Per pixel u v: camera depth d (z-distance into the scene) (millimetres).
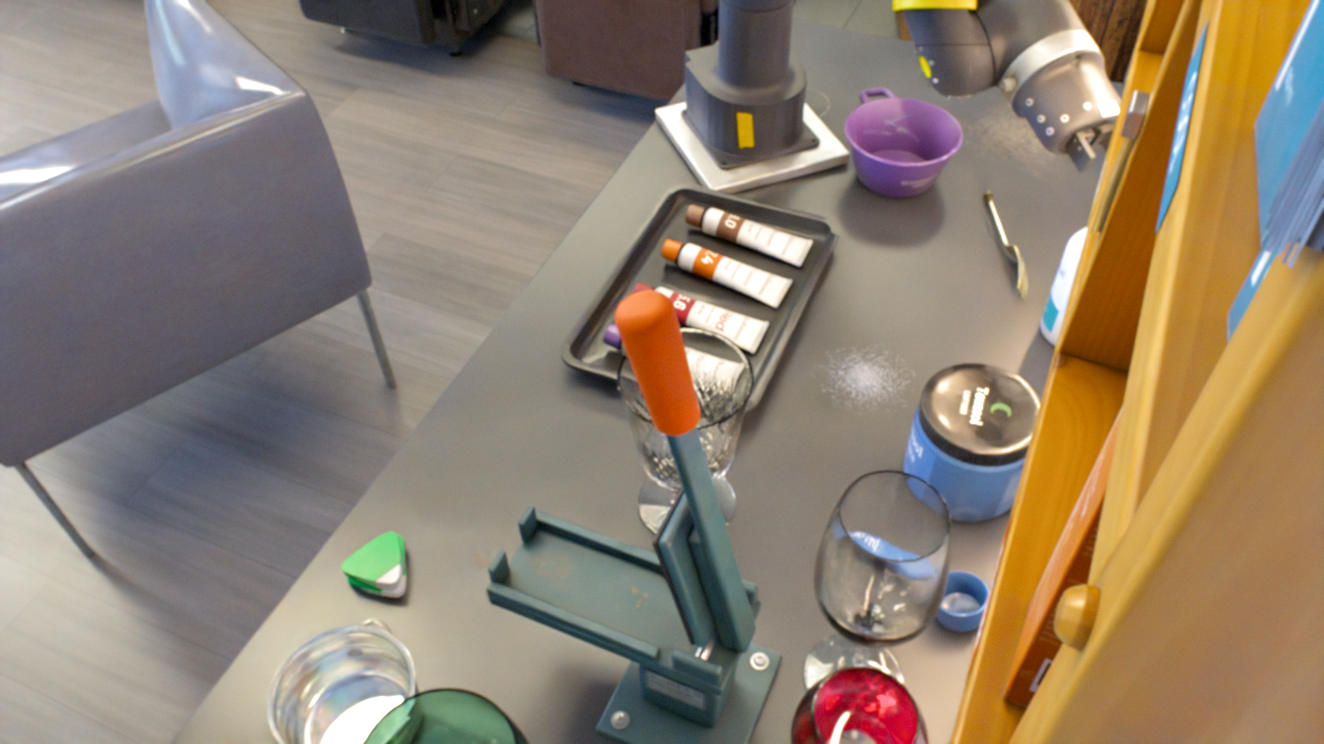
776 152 1197
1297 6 263
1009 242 1117
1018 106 841
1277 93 214
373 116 2935
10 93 3052
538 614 700
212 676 1789
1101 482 289
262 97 1727
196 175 1641
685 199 1162
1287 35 253
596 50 2725
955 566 847
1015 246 1073
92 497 2052
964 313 1045
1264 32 255
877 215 1152
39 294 1580
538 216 2619
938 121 1184
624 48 2684
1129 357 472
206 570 1933
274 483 2067
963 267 1091
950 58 842
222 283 1776
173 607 1882
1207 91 238
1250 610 130
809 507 889
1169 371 180
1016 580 403
